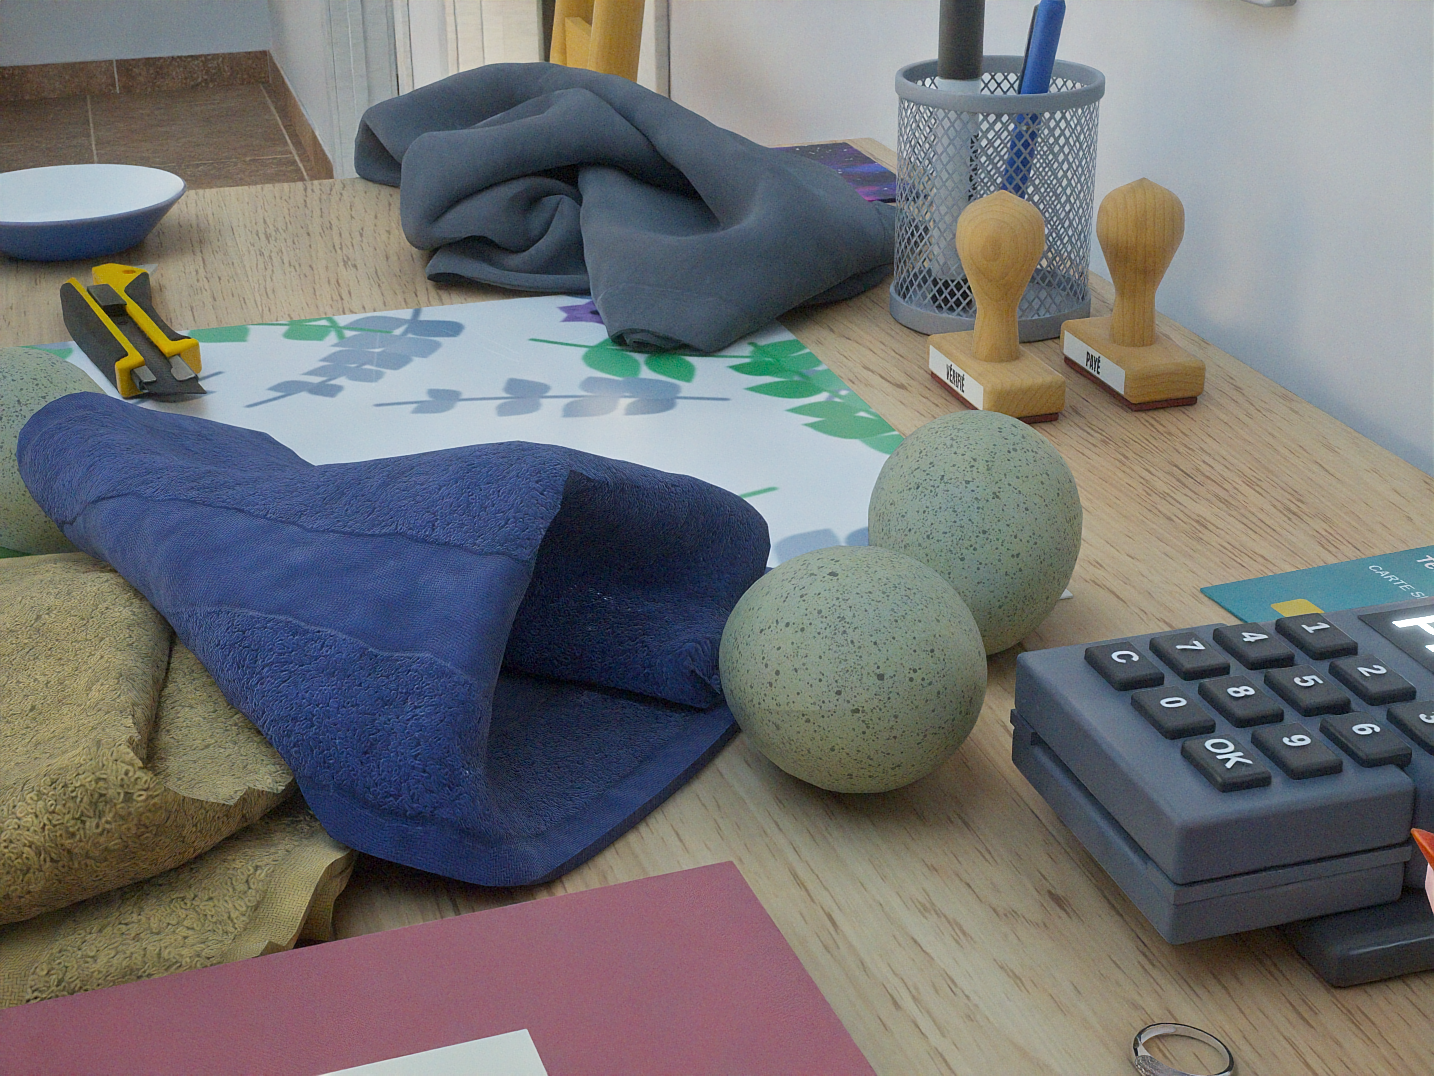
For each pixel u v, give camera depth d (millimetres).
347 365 798
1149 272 747
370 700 465
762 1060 382
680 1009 397
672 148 897
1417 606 501
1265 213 802
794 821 493
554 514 492
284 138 4538
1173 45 854
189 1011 397
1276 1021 421
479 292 887
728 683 497
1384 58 716
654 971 408
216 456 632
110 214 980
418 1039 389
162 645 517
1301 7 761
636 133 922
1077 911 458
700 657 531
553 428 734
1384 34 714
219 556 498
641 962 411
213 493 523
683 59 1563
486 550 484
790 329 837
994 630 544
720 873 440
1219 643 483
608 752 512
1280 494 675
